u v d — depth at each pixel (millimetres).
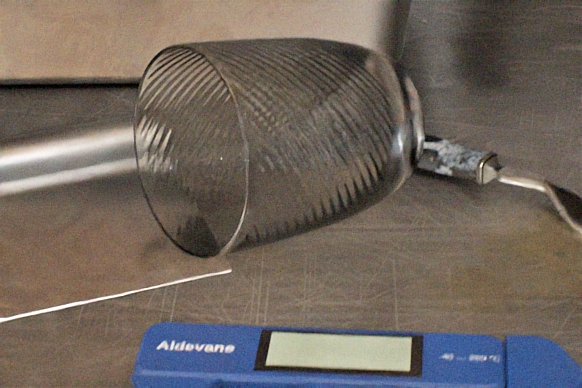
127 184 651
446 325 568
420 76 759
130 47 734
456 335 523
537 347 516
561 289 588
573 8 831
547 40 794
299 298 586
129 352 557
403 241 621
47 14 724
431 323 569
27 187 648
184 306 583
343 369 506
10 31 730
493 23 815
